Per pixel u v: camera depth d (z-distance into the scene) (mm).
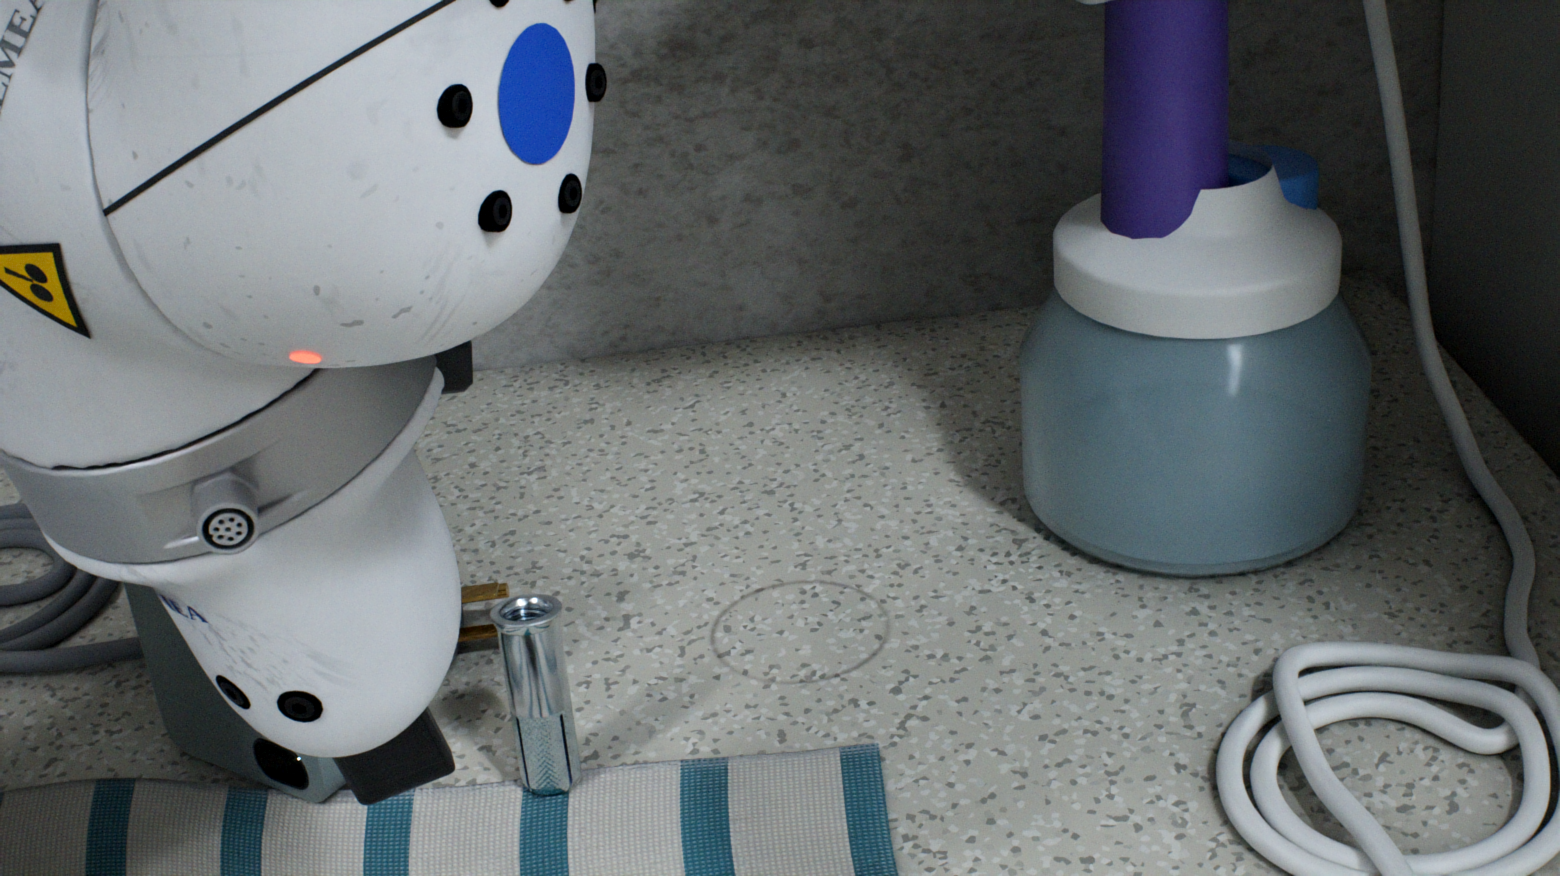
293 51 200
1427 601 501
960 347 671
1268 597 511
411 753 333
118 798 473
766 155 666
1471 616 492
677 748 478
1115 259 505
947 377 651
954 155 671
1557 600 493
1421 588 507
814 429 626
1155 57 480
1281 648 489
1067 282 520
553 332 692
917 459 601
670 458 618
